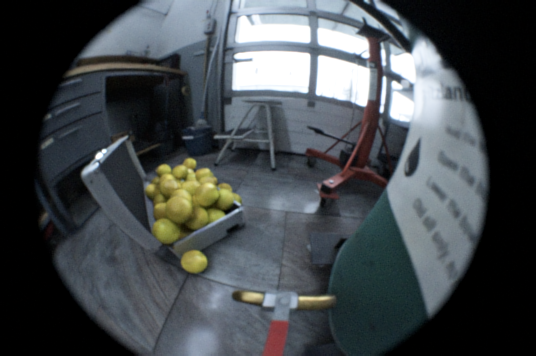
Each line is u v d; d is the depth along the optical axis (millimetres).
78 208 300
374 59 269
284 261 337
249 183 717
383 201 119
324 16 326
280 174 823
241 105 994
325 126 967
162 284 217
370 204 566
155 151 1020
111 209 131
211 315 175
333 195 464
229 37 611
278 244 393
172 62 661
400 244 59
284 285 268
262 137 1128
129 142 375
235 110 1026
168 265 278
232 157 1056
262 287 263
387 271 58
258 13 411
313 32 489
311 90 825
